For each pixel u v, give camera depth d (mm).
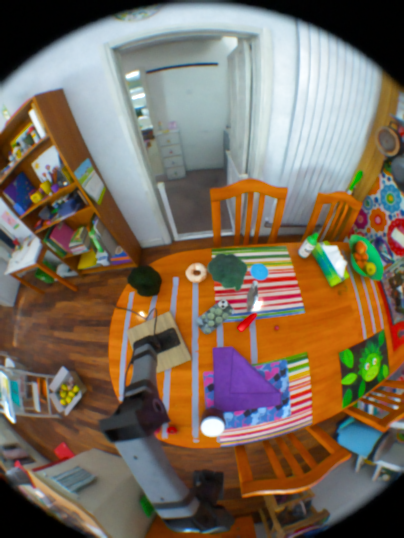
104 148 742
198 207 2006
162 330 623
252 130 772
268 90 433
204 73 917
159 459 134
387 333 469
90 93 341
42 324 1462
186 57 642
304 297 637
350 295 607
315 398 439
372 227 859
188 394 517
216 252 775
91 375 1197
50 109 243
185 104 1395
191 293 695
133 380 318
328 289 638
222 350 580
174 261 774
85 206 906
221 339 601
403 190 328
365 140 491
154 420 194
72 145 544
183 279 728
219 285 700
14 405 521
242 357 555
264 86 414
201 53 581
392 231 632
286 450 317
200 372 552
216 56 627
